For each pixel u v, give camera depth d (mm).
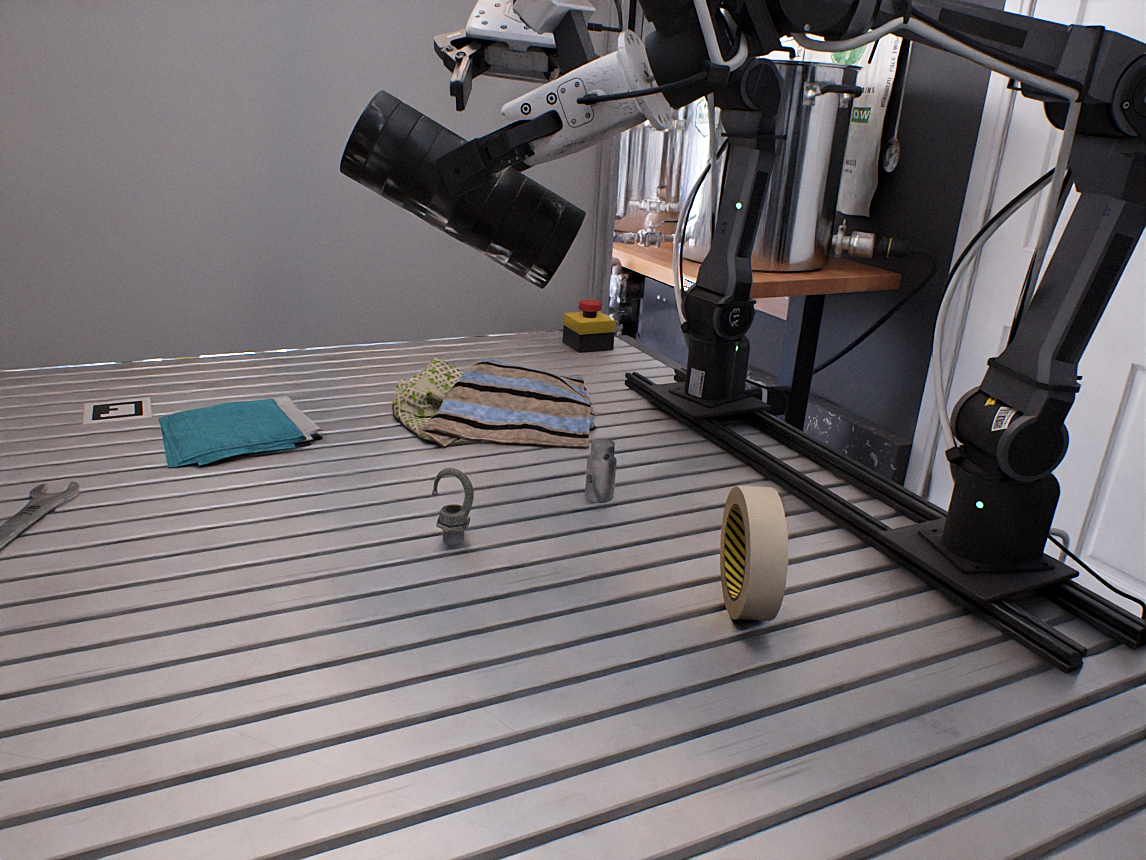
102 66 1135
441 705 602
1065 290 696
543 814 515
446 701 606
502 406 1103
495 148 604
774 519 672
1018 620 705
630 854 491
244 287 1313
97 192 1185
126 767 532
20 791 509
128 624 670
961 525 774
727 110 1073
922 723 609
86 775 524
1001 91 2141
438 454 1014
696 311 1136
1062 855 504
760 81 1000
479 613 711
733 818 520
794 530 879
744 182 1068
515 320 1529
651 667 655
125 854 472
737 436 1063
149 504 859
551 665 651
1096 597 745
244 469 949
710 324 1117
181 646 648
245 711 585
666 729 591
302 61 1235
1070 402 707
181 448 974
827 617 746
